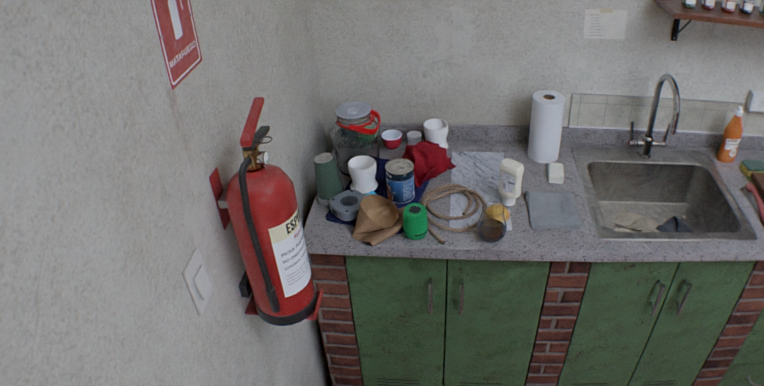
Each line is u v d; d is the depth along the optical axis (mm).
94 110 697
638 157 1827
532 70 1813
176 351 938
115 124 751
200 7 1003
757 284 1493
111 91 735
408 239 1553
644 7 1619
